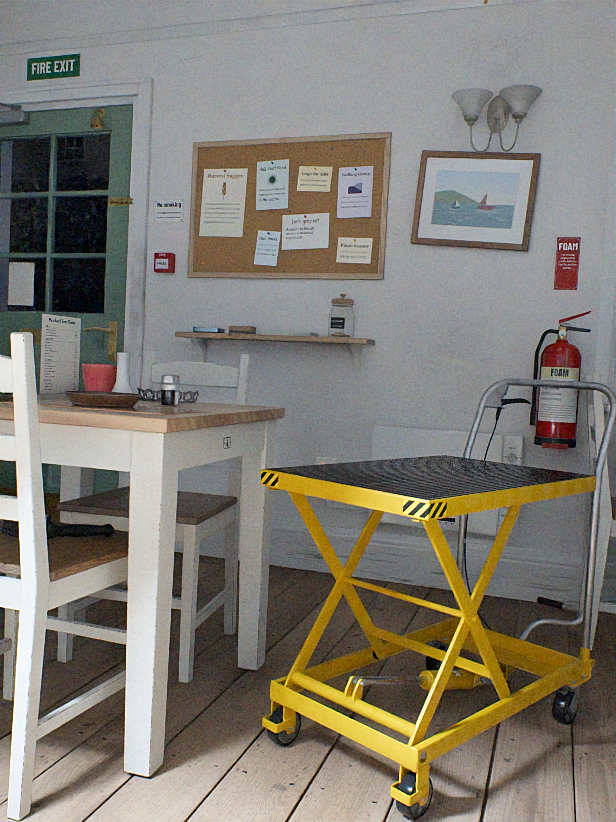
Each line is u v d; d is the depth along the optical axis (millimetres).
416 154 3052
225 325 3344
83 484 2283
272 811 1461
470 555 3015
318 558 3216
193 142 3344
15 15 3647
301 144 3193
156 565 1524
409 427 3049
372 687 2064
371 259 3112
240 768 1612
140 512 1531
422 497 1391
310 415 3231
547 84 2884
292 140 3197
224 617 2404
